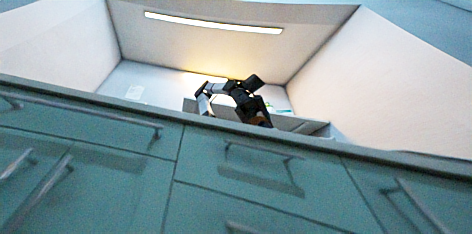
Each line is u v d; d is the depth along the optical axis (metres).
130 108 0.492
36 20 0.870
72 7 1.058
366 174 0.422
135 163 0.393
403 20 0.930
